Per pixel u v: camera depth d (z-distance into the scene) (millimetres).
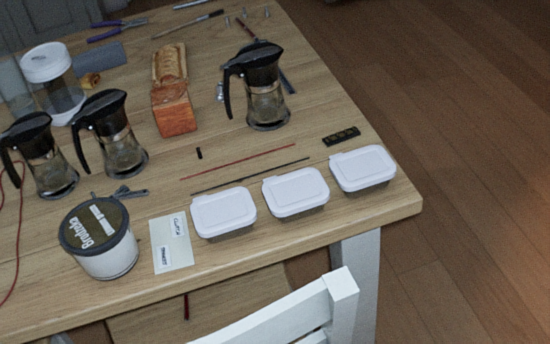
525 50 2373
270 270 1166
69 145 1079
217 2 1426
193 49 1271
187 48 1278
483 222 1738
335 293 638
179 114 1021
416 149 2015
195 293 1149
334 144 976
